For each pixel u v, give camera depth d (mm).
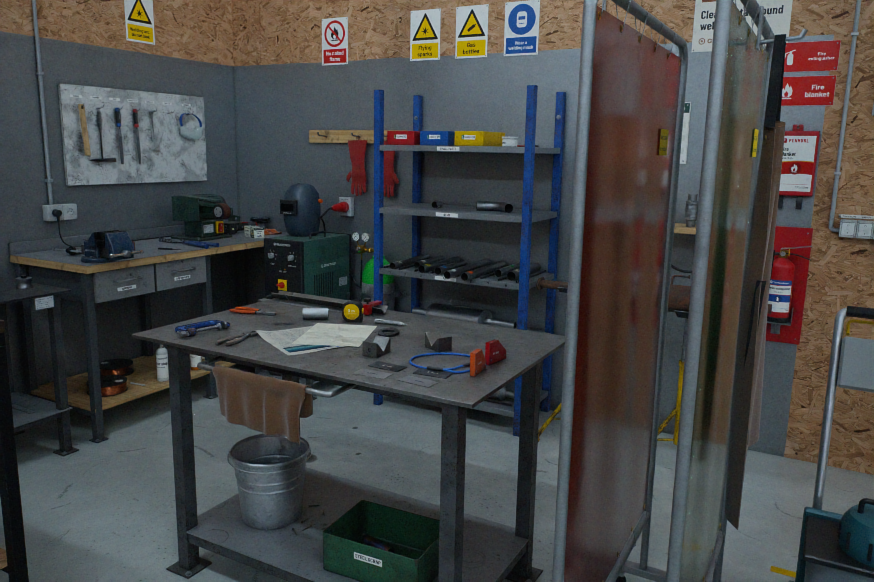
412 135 3802
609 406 1759
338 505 2663
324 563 2248
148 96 4278
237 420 2080
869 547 1792
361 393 4343
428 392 1819
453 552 1928
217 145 4821
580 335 1464
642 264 1916
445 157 4192
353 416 3969
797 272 3369
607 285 1624
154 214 4432
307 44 4546
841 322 2106
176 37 4435
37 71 3699
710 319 1500
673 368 3735
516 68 3896
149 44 4271
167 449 3498
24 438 3600
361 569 2186
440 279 3807
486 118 4028
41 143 3758
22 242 3710
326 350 2179
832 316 3337
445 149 3671
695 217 3402
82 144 3939
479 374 1972
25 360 3769
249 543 2399
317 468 3318
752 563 2612
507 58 3912
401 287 4487
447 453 1887
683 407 1319
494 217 3597
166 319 4601
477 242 4177
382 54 4291
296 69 4619
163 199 4480
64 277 3550
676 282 3659
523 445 2405
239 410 2075
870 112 3140
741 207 1767
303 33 4548
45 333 3891
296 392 1956
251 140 4899
